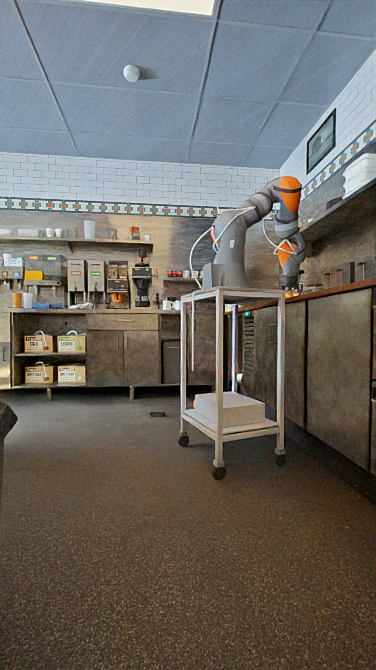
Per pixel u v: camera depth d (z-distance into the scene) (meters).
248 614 0.748
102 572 0.876
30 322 3.240
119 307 3.362
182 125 2.978
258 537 1.024
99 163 3.547
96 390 3.455
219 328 1.385
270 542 1.000
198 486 1.355
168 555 0.942
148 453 1.712
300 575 0.867
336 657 0.650
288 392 1.677
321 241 2.850
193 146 3.321
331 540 1.010
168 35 2.065
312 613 0.751
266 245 3.793
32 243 3.457
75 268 3.149
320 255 2.867
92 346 2.903
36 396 3.143
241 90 2.540
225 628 0.713
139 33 2.051
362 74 2.293
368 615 0.746
